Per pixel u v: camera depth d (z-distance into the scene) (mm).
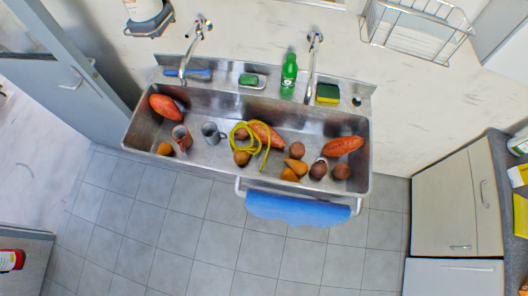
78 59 666
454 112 851
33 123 1914
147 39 858
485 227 785
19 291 1088
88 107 1049
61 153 1766
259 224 1549
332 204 771
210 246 1487
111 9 714
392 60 718
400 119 1016
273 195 782
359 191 822
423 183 1392
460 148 1093
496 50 400
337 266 1423
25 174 1675
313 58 662
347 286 1364
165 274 1399
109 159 1743
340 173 919
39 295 1254
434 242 1129
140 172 1698
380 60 735
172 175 1690
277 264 1439
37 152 1772
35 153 1767
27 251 1187
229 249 1480
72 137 1833
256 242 1500
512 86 608
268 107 961
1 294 950
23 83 951
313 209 758
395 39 515
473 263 794
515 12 332
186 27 776
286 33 732
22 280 1123
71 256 1407
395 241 1473
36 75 823
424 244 1219
